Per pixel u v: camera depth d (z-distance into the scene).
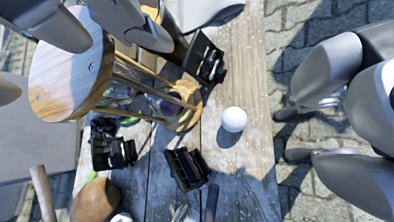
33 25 0.086
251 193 0.242
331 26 0.908
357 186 0.279
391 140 0.211
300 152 0.833
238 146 0.261
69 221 0.418
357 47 0.272
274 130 0.939
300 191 0.848
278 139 0.923
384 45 0.253
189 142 0.304
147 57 0.344
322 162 0.368
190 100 0.295
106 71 0.129
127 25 0.116
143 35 0.130
